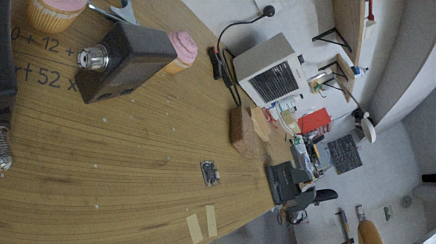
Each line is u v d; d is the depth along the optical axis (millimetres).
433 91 1235
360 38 506
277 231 2358
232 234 1491
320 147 1695
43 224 82
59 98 126
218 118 366
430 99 1348
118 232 125
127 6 227
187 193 211
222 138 346
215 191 259
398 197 2159
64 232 91
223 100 428
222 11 544
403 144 2318
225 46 676
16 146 85
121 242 123
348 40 602
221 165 303
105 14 194
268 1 523
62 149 115
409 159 2192
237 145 363
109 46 113
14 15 93
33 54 111
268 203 411
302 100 1297
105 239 114
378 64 1017
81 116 139
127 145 170
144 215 153
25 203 77
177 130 245
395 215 2098
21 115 94
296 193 439
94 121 149
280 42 533
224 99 436
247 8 548
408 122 2139
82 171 123
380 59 960
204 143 287
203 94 353
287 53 498
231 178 313
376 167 2538
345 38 622
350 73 789
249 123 421
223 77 481
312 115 1562
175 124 246
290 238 2715
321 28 672
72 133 127
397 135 2417
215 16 557
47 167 101
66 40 145
